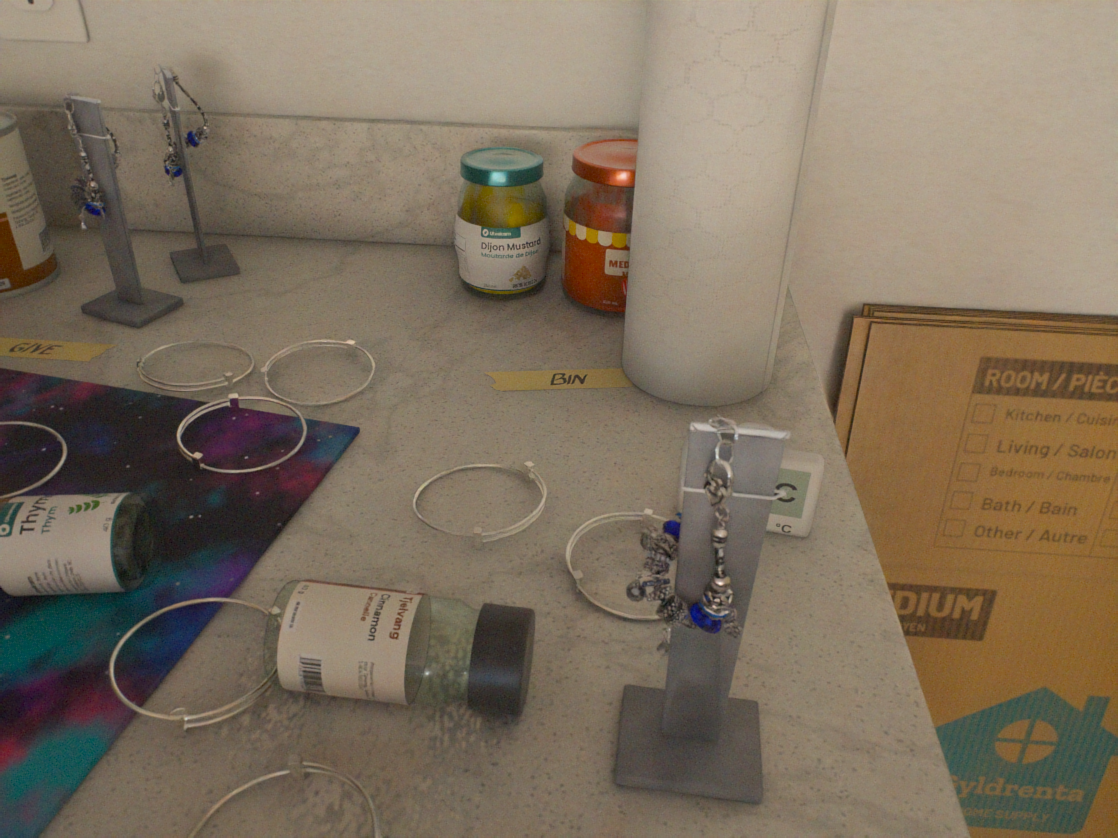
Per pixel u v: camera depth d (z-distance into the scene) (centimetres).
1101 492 80.5
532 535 45.9
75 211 77.8
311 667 34.6
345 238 77.4
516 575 43.4
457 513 47.2
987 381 76.9
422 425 54.0
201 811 32.7
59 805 32.5
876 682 38.4
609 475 50.3
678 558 30.4
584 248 64.2
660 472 50.6
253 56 71.5
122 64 72.5
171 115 66.7
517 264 66.5
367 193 75.1
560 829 32.4
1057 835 98.2
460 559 44.2
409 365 60.0
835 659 39.4
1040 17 65.9
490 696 34.4
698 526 29.5
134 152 74.6
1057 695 90.2
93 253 74.1
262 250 75.5
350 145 73.0
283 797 33.2
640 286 55.0
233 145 73.7
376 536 45.5
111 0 70.0
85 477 48.3
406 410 55.4
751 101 46.6
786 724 36.5
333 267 72.9
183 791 33.3
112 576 38.9
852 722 36.6
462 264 68.2
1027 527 82.5
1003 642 88.0
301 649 34.6
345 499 47.9
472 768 34.4
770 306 54.3
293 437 51.9
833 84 69.4
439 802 33.2
